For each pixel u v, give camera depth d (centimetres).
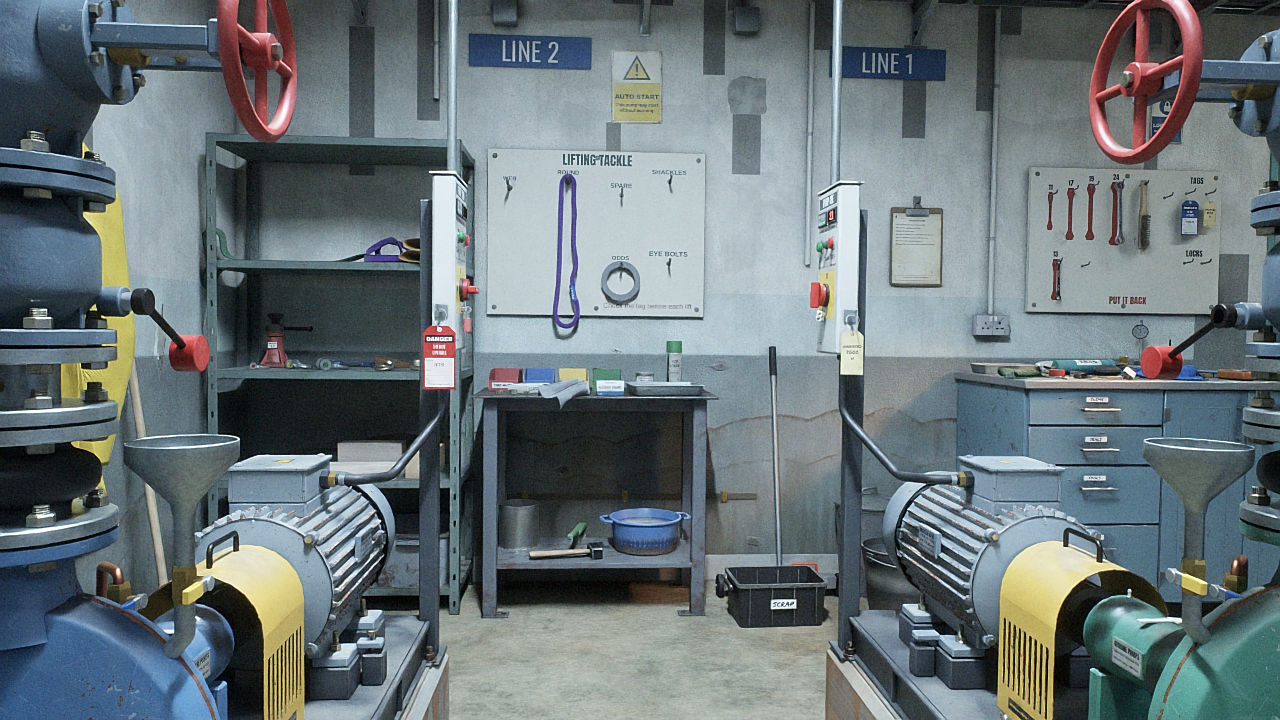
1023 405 314.9
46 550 90.7
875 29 364.2
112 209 225.8
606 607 330.5
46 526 91.3
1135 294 374.3
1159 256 374.3
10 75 88.3
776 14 361.2
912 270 367.8
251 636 152.3
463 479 330.5
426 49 352.3
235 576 144.0
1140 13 102.7
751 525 368.6
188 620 97.6
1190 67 93.9
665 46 358.6
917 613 200.5
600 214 357.5
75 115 94.5
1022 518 174.7
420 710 191.1
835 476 370.2
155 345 285.2
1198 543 104.9
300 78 349.4
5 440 88.2
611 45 357.2
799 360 367.3
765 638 299.4
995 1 361.9
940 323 370.8
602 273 355.7
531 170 355.0
